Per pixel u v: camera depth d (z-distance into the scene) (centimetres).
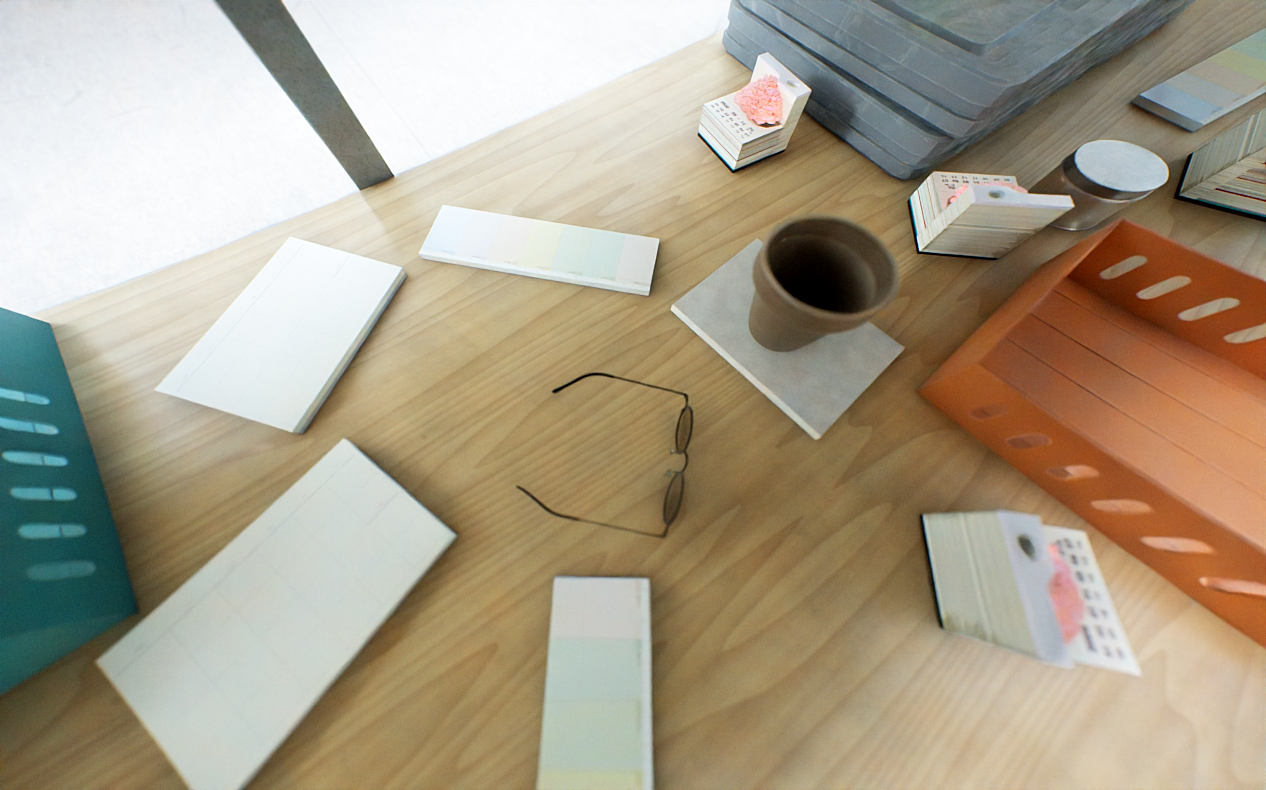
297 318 38.3
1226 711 27.9
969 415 34.1
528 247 42.6
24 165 76.0
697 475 33.6
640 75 56.4
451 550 31.1
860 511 32.5
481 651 28.4
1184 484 33.3
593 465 33.9
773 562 30.9
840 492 33.1
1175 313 38.0
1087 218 43.3
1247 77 52.8
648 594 29.1
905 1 45.0
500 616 29.3
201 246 69.7
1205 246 43.7
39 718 27.3
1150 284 38.0
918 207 44.5
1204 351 38.2
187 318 39.5
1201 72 53.5
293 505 31.3
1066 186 42.7
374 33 96.1
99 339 38.4
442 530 30.6
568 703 26.6
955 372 32.9
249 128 82.0
